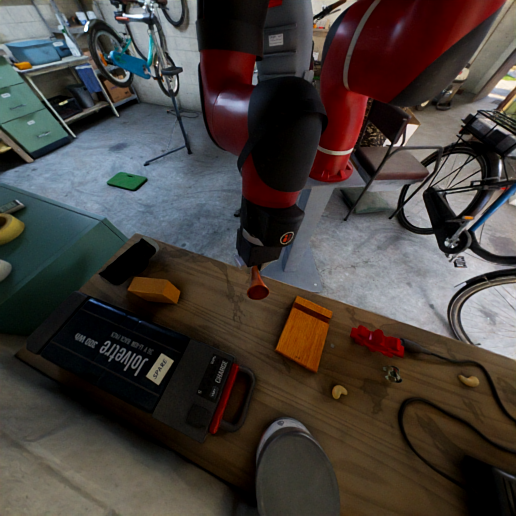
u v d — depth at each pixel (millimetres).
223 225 1677
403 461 255
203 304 382
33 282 415
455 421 280
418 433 272
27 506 135
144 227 1651
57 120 2494
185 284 407
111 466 196
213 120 234
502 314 1233
